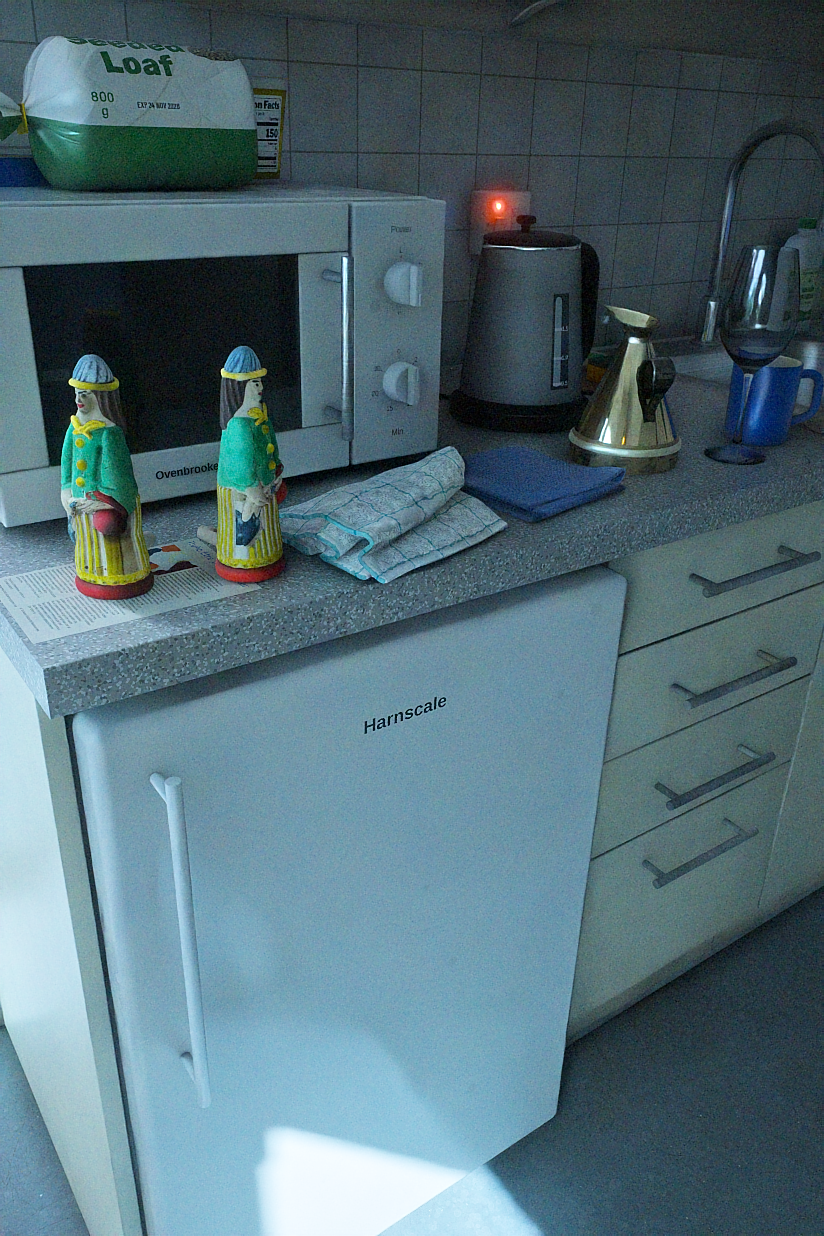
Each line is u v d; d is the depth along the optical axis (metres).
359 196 0.964
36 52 0.881
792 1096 1.434
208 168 0.952
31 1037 1.246
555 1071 1.292
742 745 1.324
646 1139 1.366
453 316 1.492
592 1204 1.281
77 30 1.066
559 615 0.949
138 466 0.894
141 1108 0.881
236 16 1.154
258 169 1.095
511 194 1.428
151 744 0.734
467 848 1.003
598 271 1.281
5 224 0.758
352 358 0.929
